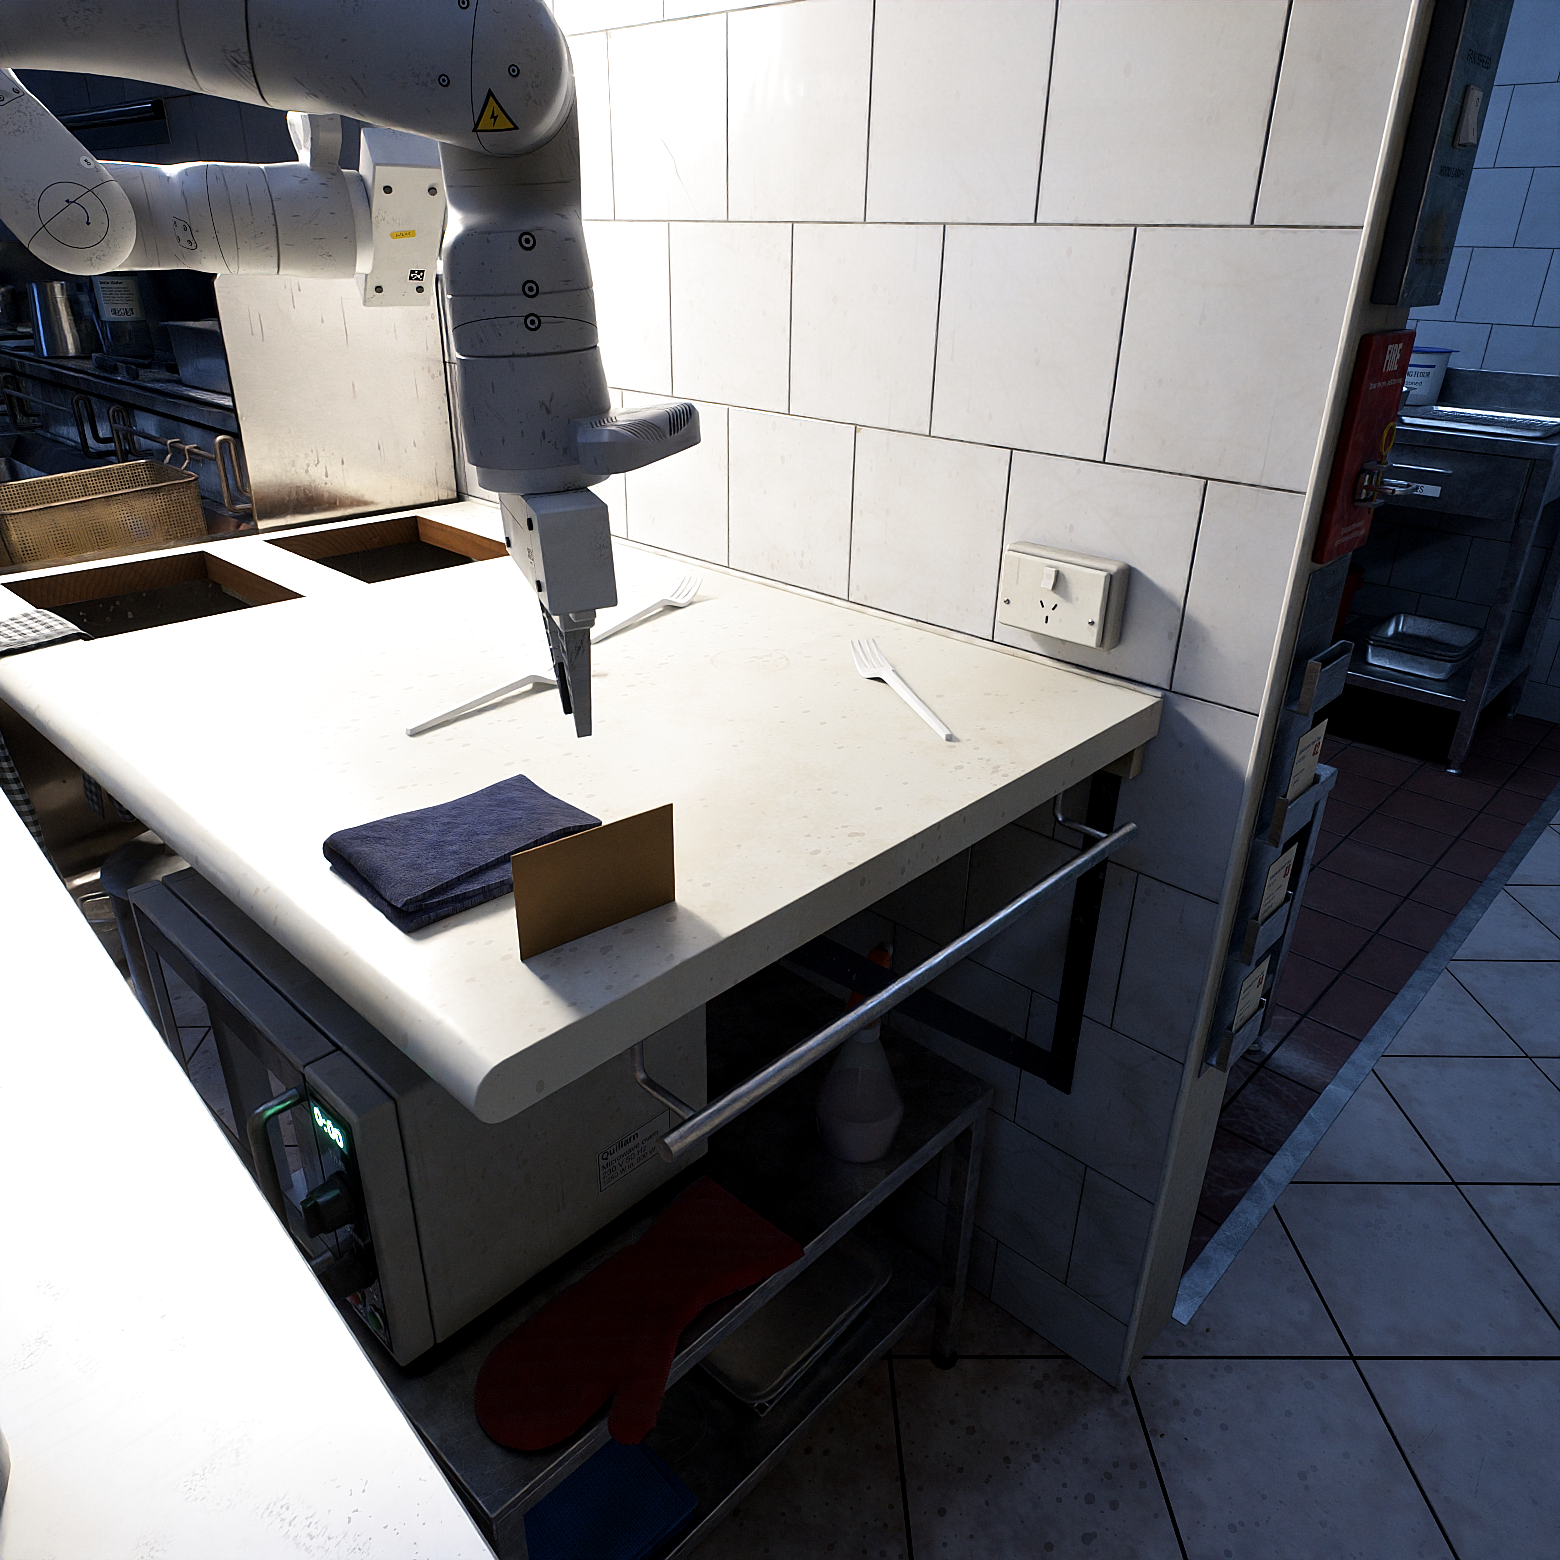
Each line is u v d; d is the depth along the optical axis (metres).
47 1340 0.480
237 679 1.093
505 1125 0.928
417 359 1.722
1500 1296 1.572
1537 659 3.482
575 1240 1.042
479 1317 0.991
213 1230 0.534
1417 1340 1.506
